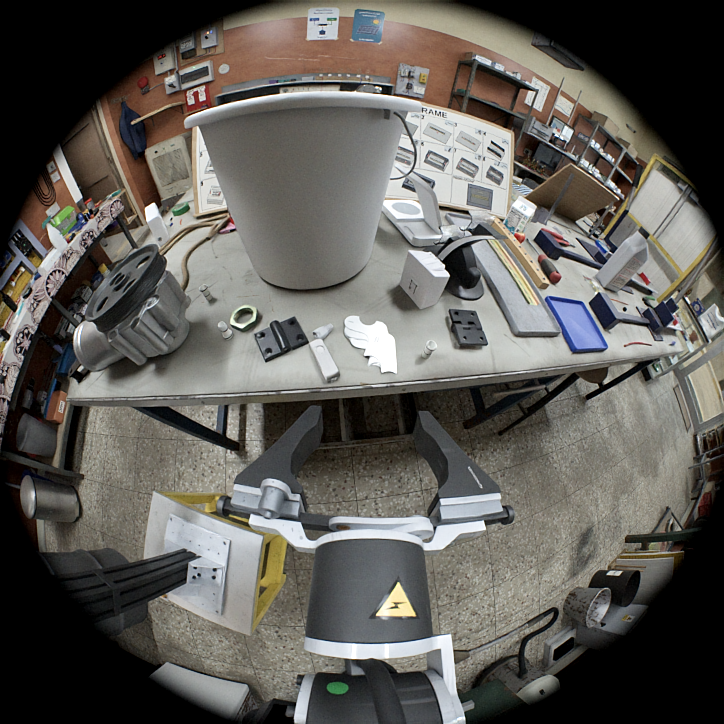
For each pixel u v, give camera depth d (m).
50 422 0.622
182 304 0.277
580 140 1.494
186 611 0.544
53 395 0.654
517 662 0.413
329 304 0.354
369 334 0.327
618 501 0.905
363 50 0.993
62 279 0.598
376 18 0.625
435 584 0.759
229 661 0.442
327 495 0.931
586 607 0.465
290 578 0.736
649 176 0.474
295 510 0.110
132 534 0.667
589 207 0.690
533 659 0.445
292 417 1.080
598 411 1.229
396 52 1.013
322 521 0.111
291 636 0.587
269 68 1.039
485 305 0.389
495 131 0.426
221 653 0.459
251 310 0.326
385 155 0.206
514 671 0.357
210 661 0.411
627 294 0.569
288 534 0.101
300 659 0.522
